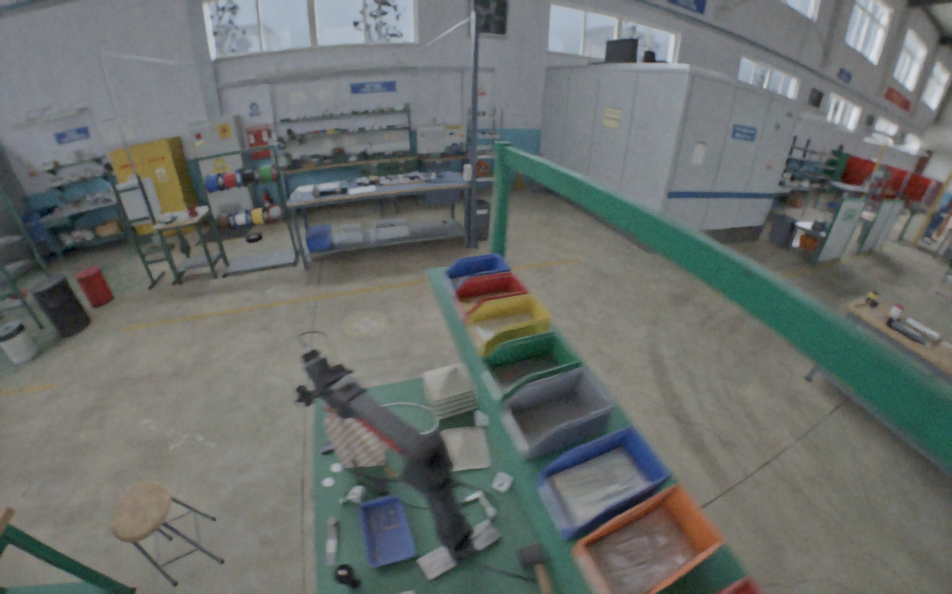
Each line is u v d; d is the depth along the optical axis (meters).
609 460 0.520
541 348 0.752
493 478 1.024
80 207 4.015
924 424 0.175
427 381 1.221
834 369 0.250
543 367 0.726
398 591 0.727
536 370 0.718
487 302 0.828
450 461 0.648
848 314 2.034
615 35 6.037
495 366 0.731
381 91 5.395
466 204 4.137
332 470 1.017
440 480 0.624
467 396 1.206
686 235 0.416
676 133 3.609
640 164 4.308
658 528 0.426
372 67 4.587
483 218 4.478
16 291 2.410
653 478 0.476
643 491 0.430
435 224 4.611
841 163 9.946
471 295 0.952
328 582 0.727
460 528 0.735
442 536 0.742
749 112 3.747
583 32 5.846
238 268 3.841
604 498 0.466
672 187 4.012
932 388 0.170
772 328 0.314
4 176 3.516
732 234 4.912
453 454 1.069
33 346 2.345
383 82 5.322
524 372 0.714
